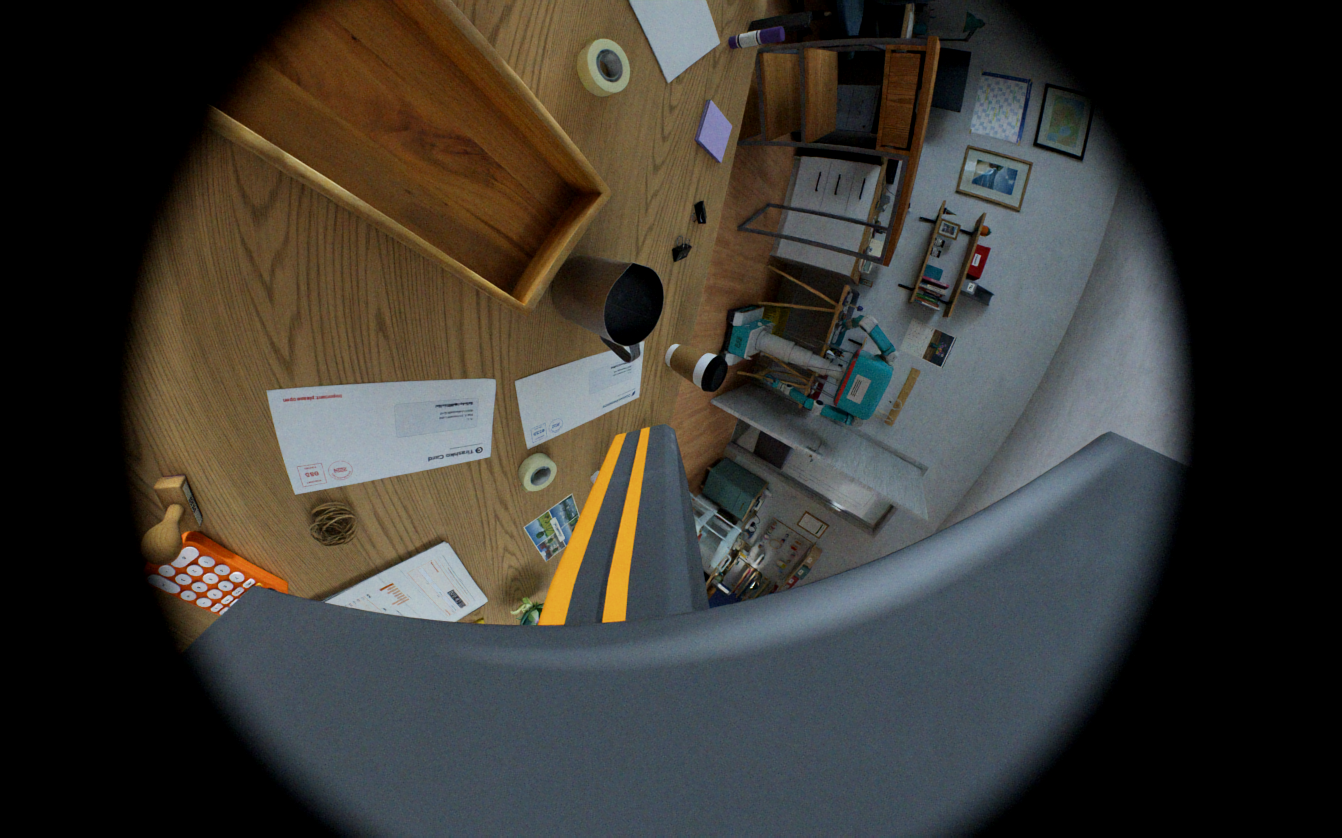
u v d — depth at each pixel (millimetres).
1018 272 1341
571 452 457
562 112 211
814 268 2244
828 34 1290
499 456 352
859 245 1773
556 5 142
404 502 268
